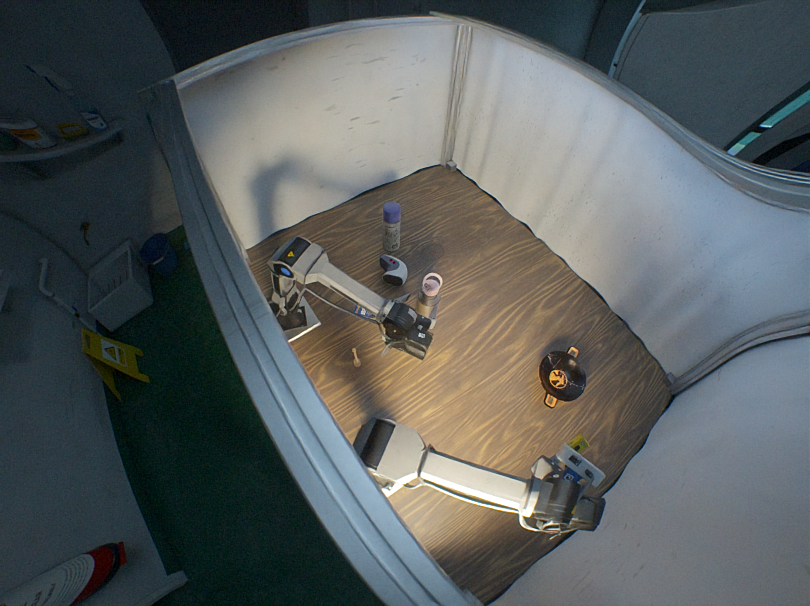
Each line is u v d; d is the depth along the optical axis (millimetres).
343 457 183
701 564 319
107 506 1029
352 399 949
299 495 1550
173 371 1845
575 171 984
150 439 1608
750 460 379
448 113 1274
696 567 320
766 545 302
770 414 418
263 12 1477
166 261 2120
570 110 861
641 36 585
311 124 987
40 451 902
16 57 1036
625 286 1037
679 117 617
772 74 489
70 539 851
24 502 813
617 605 337
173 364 1869
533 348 1049
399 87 1060
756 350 576
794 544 293
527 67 878
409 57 969
